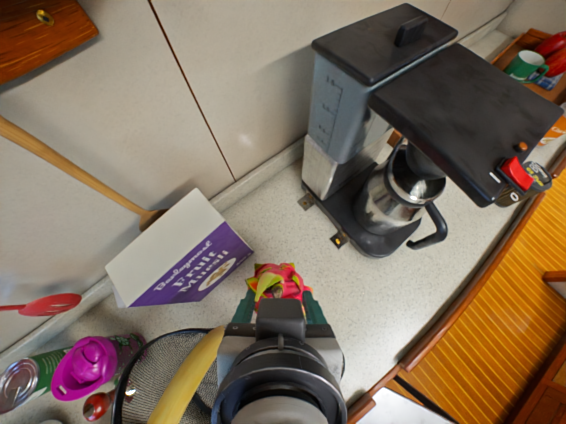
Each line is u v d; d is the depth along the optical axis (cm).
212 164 39.0
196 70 23.8
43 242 25.9
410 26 18.3
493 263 41.3
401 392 105.2
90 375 28.1
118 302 36.2
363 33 21.2
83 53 15.6
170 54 20.6
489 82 19.7
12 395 30.0
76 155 21.5
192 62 22.8
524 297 117.6
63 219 25.9
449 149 16.8
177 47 20.4
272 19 24.3
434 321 41.1
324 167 36.8
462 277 43.9
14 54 12.4
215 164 39.5
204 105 28.4
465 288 42.2
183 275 29.3
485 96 19.0
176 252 25.7
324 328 15.8
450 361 108.8
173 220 27.1
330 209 47.5
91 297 41.2
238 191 49.2
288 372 9.4
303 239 48.9
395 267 45.7
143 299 25.2
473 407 99.1
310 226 49.9
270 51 28.0
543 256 125.8
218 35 22.1
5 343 35.4
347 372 38.9
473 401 100.1
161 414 16.4
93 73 17.2
